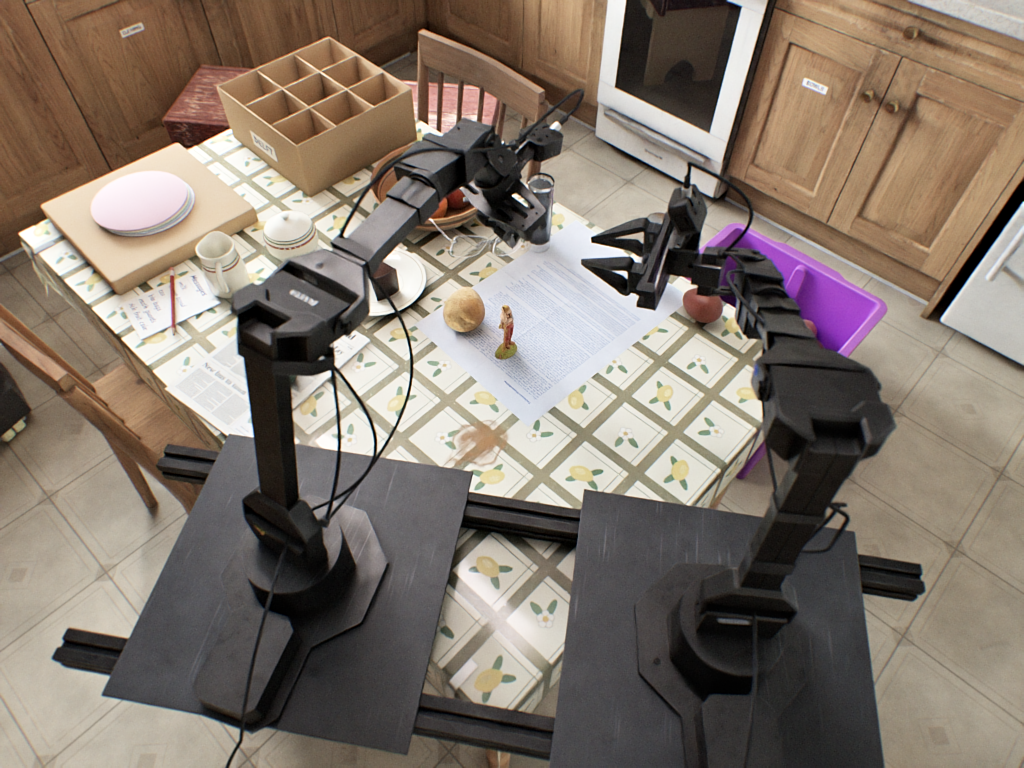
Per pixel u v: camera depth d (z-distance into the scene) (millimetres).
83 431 2058
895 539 1878
